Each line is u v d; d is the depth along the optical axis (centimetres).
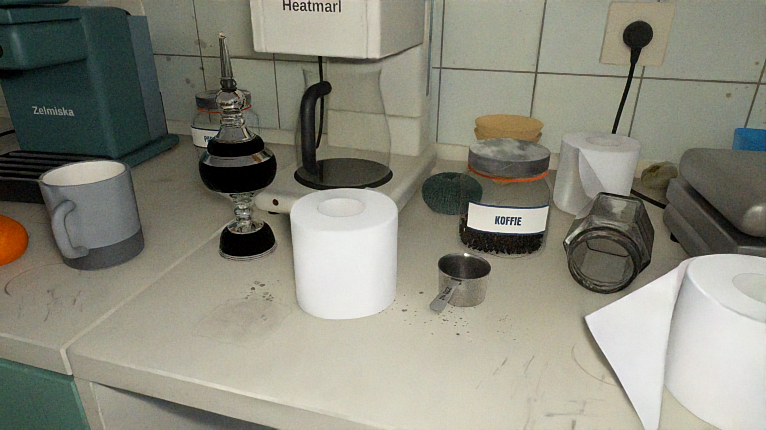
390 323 43.3
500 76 78.2
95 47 68.8
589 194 57.0
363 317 44.1
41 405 44.4
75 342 40.7
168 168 79.9
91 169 53.6
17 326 42.6
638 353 33.8
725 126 72.2
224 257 53.2
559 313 44.8
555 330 42.6
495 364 38.7
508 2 73.7
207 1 87.0
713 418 33.0
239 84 91.8
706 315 32.1
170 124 98.6
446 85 81.2
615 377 37.5
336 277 41.7
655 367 33.4
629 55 71.5
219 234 58.7
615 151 60.1
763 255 42.1
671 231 55.9
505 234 51.8
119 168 53.3
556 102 77.4
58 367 41.2
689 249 50.8
